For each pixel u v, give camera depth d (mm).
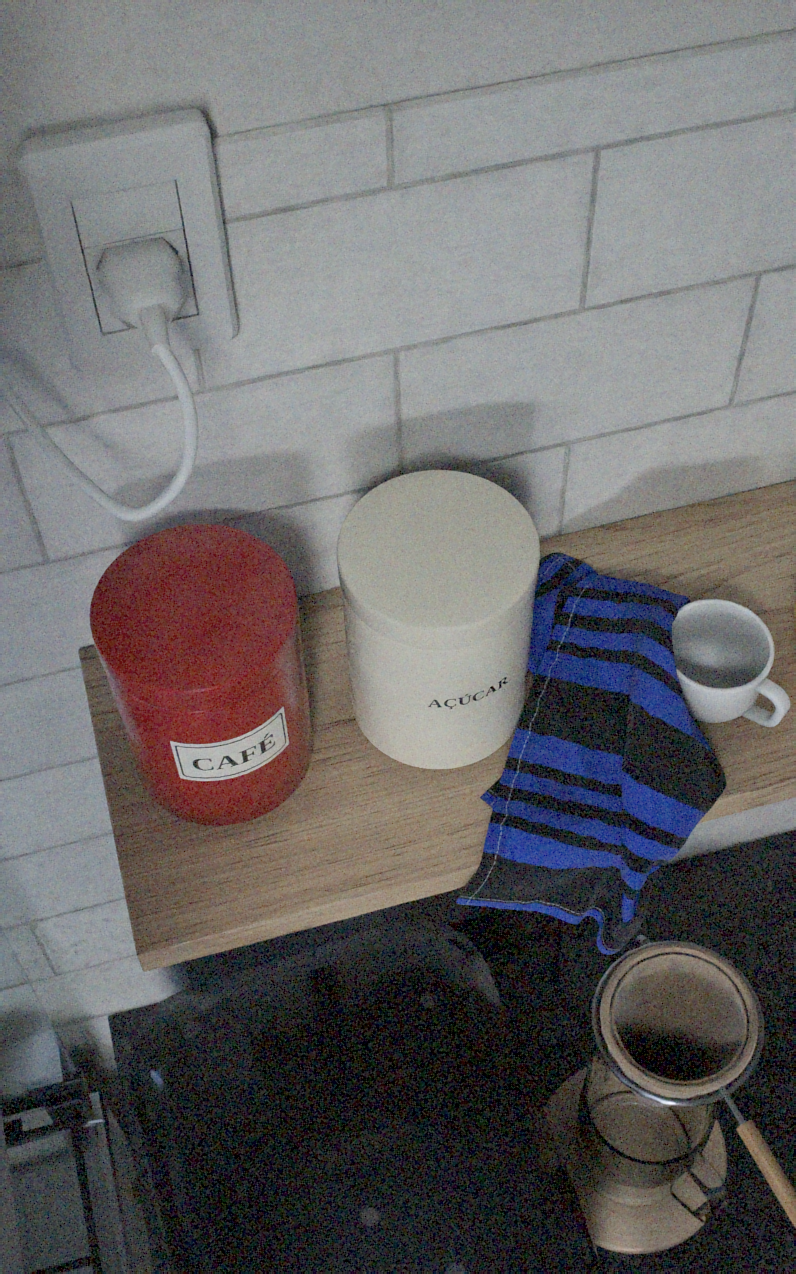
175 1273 932
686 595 902
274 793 812
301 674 777
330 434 804
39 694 914
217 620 728
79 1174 1234
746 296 807
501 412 827
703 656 864
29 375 713
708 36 675
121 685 727
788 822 1383
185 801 802
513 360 797
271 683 737
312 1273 889
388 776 835
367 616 742
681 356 831
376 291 732
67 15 584
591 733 836
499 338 781
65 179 618
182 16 598
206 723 734
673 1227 1186
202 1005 993
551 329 786
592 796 822
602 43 663
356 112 653
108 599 738
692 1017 1045
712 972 1003
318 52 628
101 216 638
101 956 1214
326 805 826
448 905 1320
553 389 824
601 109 682
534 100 668
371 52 635
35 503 783
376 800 827
